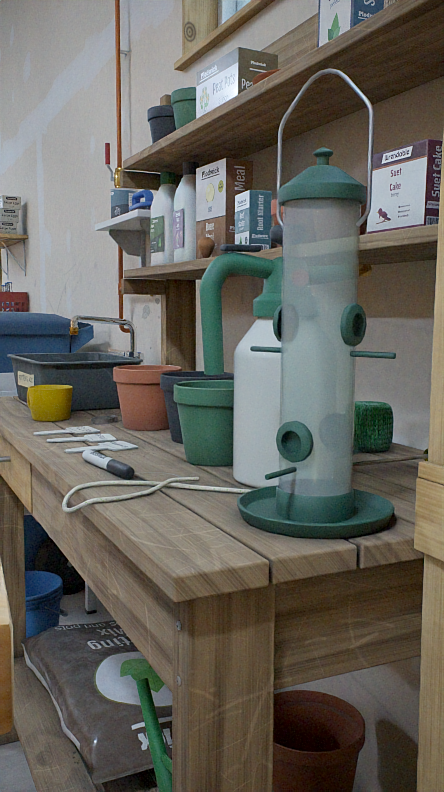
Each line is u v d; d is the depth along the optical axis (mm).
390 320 1271
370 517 752
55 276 3533
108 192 2706
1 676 215
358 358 1359
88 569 931
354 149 1344
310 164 1478
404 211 974
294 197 701
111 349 2405
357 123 1333
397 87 1133
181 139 1482
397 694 1302
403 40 939
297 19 1500
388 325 1277
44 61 3516
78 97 3010
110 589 845
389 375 1280
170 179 1752
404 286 1234
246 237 1363
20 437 1230
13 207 4033
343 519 738
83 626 1776
